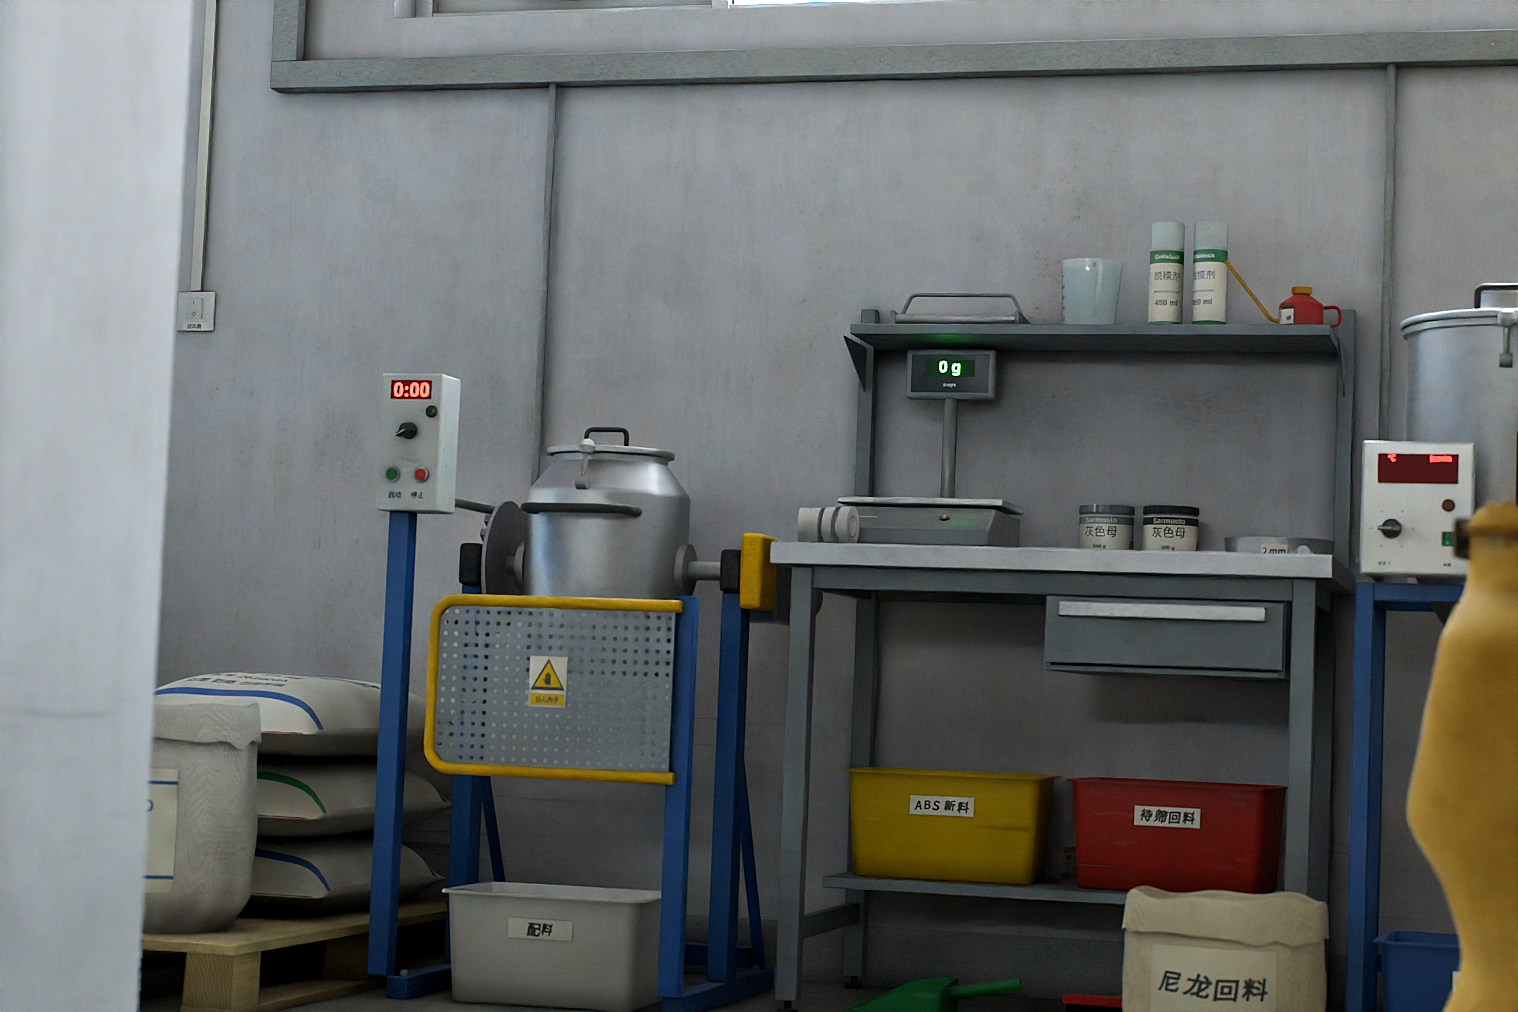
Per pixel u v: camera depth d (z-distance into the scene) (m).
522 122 5.835
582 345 5.760
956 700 5.491
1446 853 3.037
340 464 5.887
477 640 4.900
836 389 5.606
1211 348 5.345
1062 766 5.424
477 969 4.918
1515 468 4.589
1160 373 5.431
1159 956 4.447
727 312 5.681
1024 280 5.519
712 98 5.725
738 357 5.667
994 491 5.502
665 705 4.802
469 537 5.795
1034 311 5.508
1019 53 5.504
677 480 5.208
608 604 4.830
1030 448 5.489
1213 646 4.769
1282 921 4.401
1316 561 4.707
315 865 5.112
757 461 5.639
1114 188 5.484
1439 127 5.323
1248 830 4.951
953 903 5.461
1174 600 4.793
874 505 5.233
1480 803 2.987
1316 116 5.388
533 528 5.141
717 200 5.705
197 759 4.704
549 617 4.871
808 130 5.664
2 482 2.779
